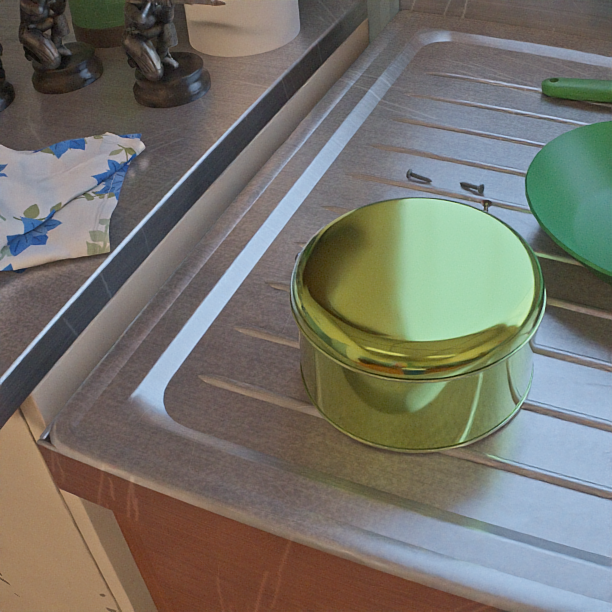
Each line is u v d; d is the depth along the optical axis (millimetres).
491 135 682
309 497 434
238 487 441
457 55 796
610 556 400
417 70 777
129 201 622
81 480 480
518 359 438
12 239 587
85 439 470
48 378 539
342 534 414
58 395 553
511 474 442
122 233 593
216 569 496
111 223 603
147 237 611
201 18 769
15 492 654
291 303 463
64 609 816
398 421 442
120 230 596
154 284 635
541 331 518
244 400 494
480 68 773
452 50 804
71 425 479
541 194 570
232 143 695
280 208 620
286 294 559
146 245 612
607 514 418
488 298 431
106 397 494
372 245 468
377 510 425
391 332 418
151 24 694
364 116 717
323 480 442
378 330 420
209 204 684
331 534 415
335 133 690
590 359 494
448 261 454
